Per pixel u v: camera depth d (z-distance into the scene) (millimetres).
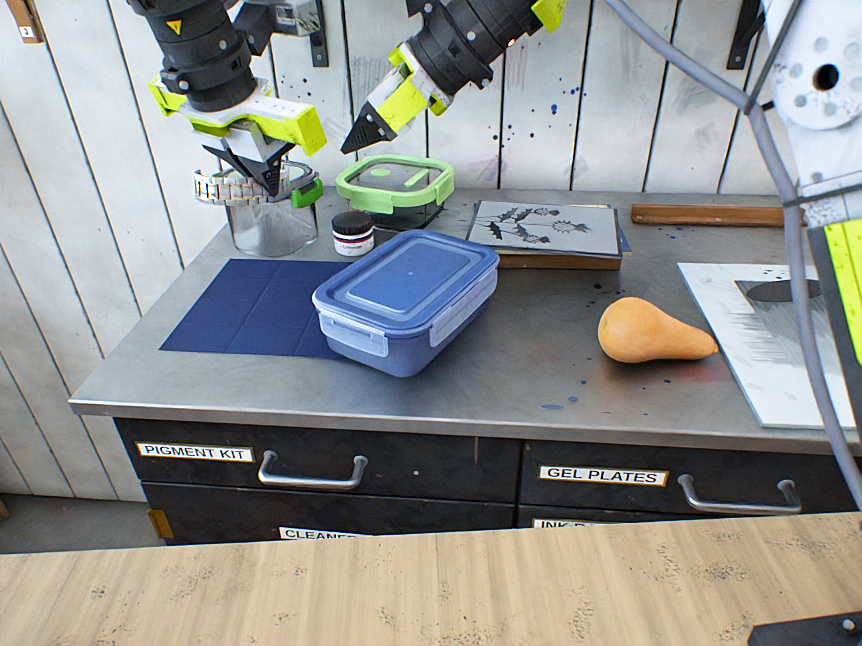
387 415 562
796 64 276
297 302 727
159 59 958
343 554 475
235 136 496
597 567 463
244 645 416
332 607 438
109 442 1478
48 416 1445
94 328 1280
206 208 1099
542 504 646
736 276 755
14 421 1465
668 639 416
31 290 1238
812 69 271
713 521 496
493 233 803
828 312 300
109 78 982
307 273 786
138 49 952
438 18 469
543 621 428
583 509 641
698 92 917
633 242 850
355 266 653
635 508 631
